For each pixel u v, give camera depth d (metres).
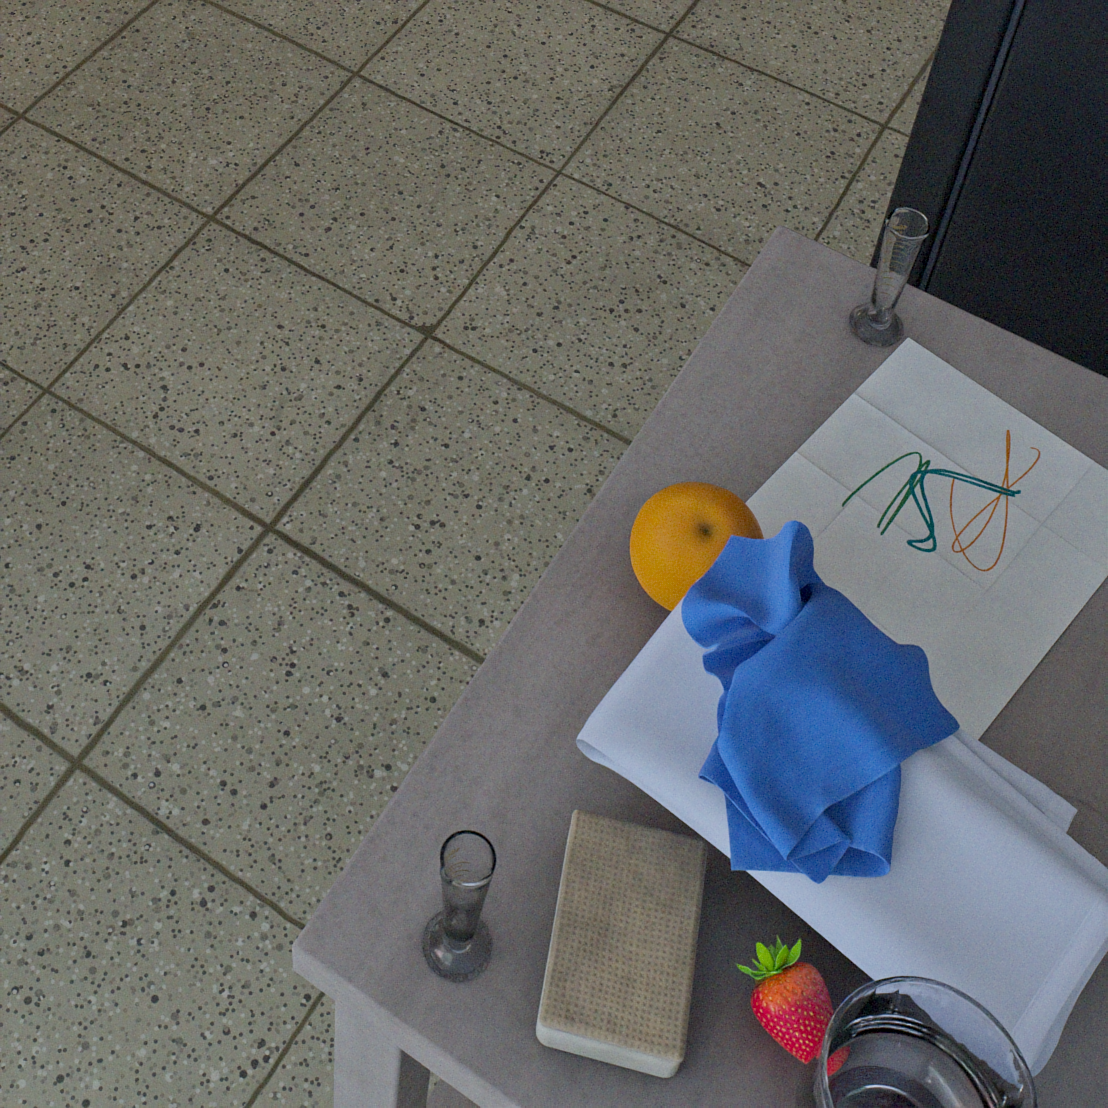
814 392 1.108
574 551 1.027
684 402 1.101
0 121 2.301
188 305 2.093
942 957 0.805
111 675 1.764
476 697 0.963
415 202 2.212
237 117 2.312
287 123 2.305
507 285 2.120
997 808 0.849
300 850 1.645
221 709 1.741
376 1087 0.965
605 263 2.146
